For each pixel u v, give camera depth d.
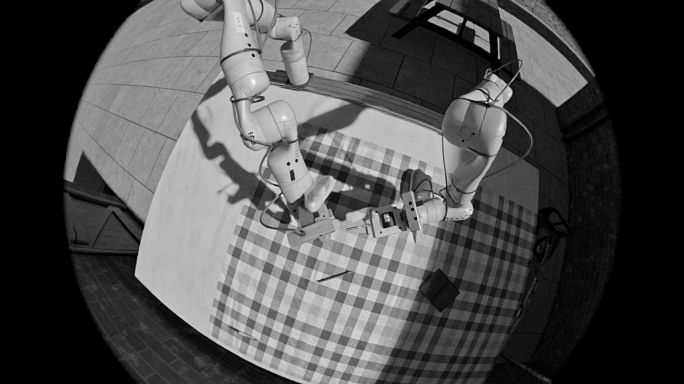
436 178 0.772
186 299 0.659
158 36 2.286
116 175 1.590
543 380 0.340
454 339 0.628
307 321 0.658
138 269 0.675
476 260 0.700
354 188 0.763
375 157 0.789
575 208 1.373
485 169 0.325
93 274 0.439
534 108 1.781
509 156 0.801
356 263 0.706
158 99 1.812
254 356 0.616
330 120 0.827
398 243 0.720
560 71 2.105
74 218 0.557
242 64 0.259
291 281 0.690
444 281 0.682
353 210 0.746
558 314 1.106
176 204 0.750
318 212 0.483
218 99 0.868
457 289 0.662
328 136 0.809
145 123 1.736
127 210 1.478
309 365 0.614
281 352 0.625
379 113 0.835
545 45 2.304
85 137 1.809
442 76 1.807
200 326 0.635
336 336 0.645
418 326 0.649
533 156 1.624
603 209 0.914
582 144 1.334
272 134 0.321
